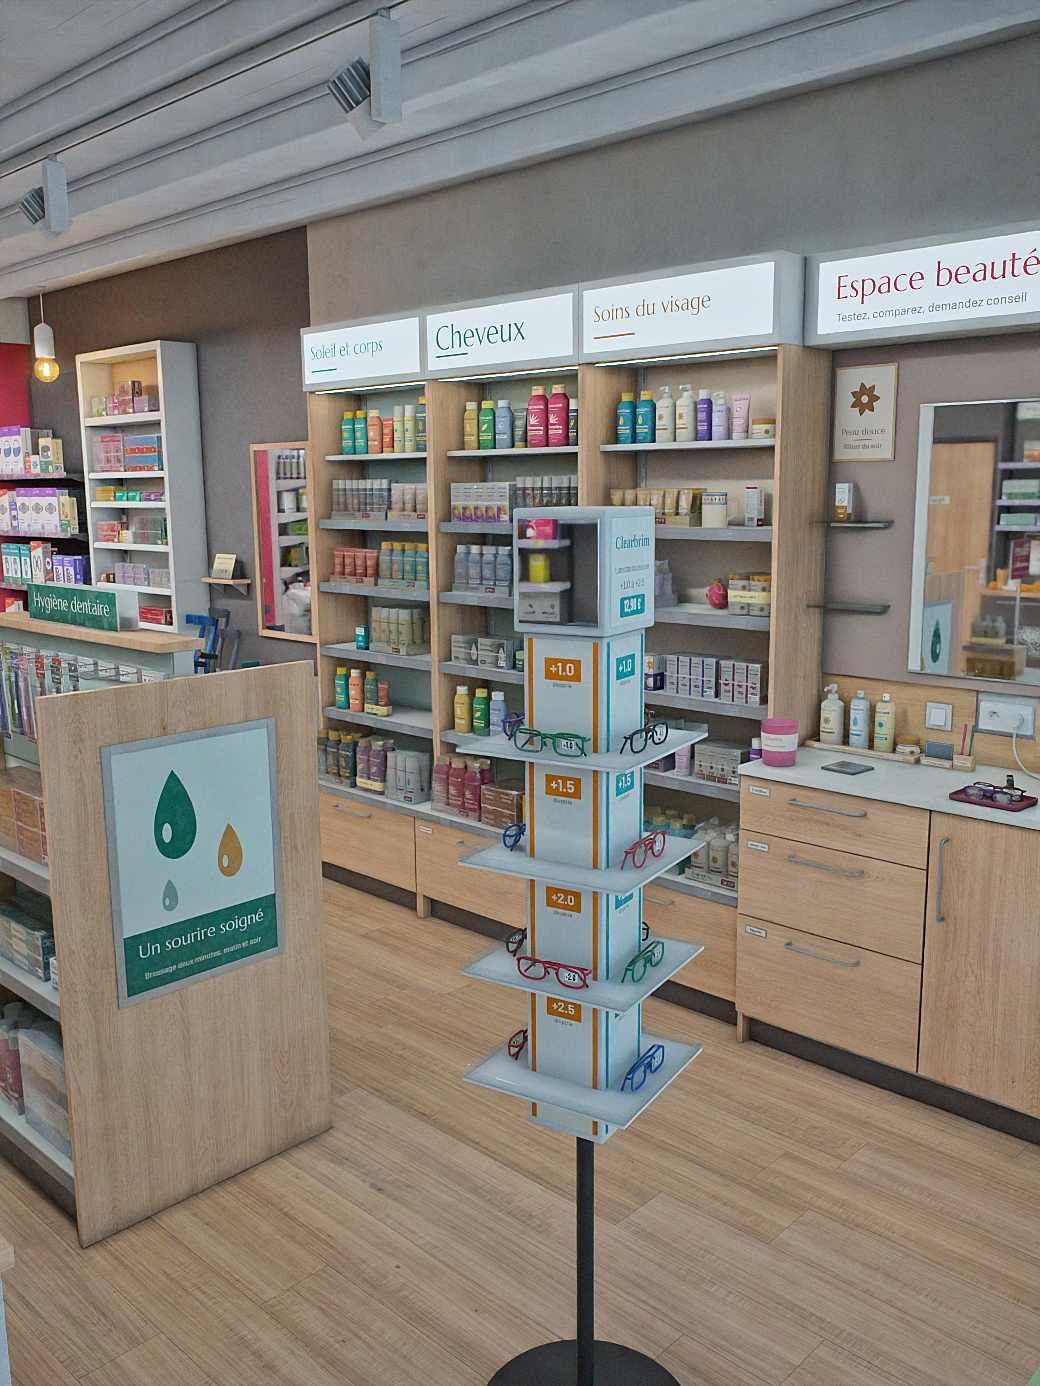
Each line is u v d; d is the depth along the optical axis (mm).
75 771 2596
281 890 3032
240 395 5948
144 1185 2841
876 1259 2679
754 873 3577
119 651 2929
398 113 2617
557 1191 2948
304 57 3303
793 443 3577
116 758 2662
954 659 3525
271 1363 2379
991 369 3350
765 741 3533
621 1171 3031
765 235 3812
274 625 5985
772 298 3456
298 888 3075
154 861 2761
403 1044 3732
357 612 5381
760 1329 2461
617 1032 2029
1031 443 3290
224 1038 2960
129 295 6557
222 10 2877
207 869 2868
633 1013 2079
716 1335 2445
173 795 2778
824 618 3819
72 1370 2365
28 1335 2464
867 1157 3083
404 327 4561
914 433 3530
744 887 3609
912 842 3206
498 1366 2365
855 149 3566
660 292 3724
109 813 2662
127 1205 2813
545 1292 2580
